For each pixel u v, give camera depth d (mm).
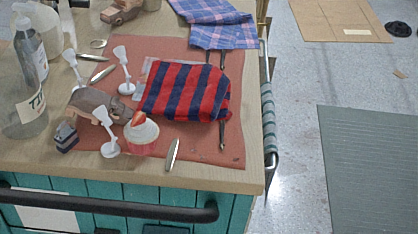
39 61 874
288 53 2583
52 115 857
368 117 2198
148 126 757
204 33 1048
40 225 991
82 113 815
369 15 2900
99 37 1048
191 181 758
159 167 768
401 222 1763
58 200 725
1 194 732
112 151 780
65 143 770
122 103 826
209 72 912
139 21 1101
